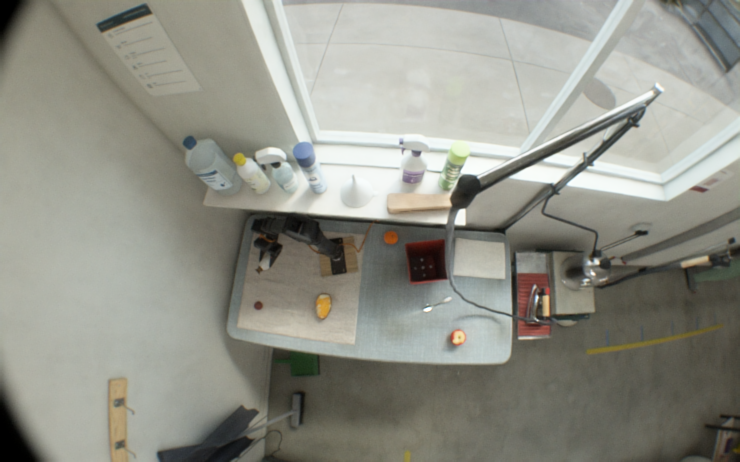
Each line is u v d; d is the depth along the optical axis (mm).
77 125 476
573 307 1456
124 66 528
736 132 589
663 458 1557
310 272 1378
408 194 947
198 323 1124
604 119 418
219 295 1318
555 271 1534
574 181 1025
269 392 1903
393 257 1419
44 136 373
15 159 294
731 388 1719
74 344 465
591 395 1905
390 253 1426
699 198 937
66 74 395
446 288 1370
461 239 1451
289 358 2012
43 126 364
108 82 551
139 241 776
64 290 459
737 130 582
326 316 1262
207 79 621
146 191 798
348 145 1047
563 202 1166
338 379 1972
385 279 1379
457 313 1326
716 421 1591
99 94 529
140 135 734
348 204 966
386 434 1826
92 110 518
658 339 2054
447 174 903
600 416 1826
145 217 802
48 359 361
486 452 1767
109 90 563
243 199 971
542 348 2073
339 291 1350
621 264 2308
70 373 425
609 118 423
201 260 1162
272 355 2012
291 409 1865
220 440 958
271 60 606
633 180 1045
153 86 617
